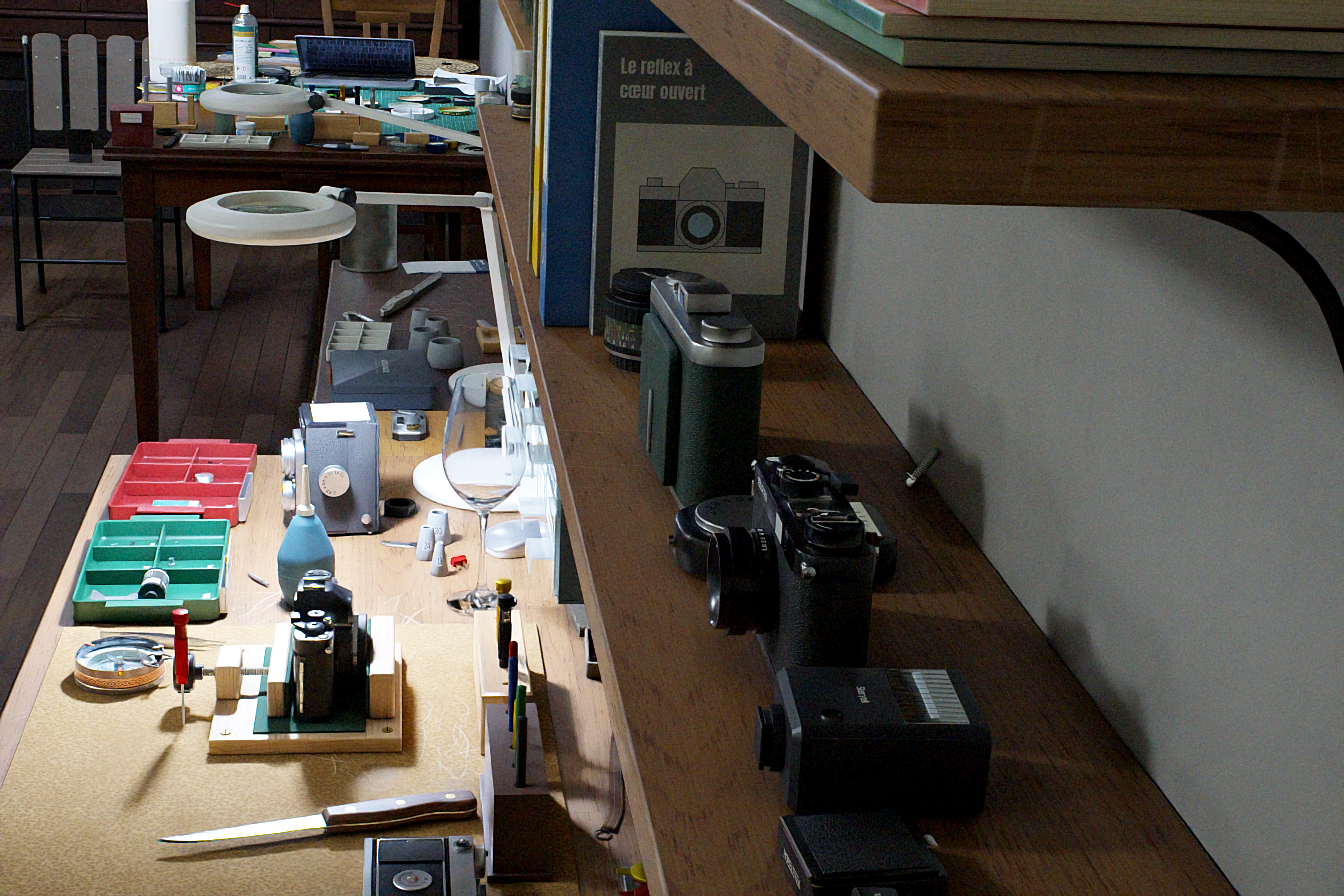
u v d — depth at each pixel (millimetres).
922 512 1038
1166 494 756
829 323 1345
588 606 933
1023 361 929
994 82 395
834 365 1296
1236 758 692
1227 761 700
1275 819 661
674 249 1325
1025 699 827
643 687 821
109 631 1825
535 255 1487
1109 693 815
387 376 2661
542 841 1459
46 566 4016
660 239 1321
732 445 997
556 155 1318
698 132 1302
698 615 895
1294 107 389
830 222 1343
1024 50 413
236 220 1802
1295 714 647
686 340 999
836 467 1100
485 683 1651
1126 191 390
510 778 1467
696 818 718
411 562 2055
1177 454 746
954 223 1045
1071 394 863
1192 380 732
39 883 1430
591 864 1499
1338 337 545
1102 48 415
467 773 1618
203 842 1495
